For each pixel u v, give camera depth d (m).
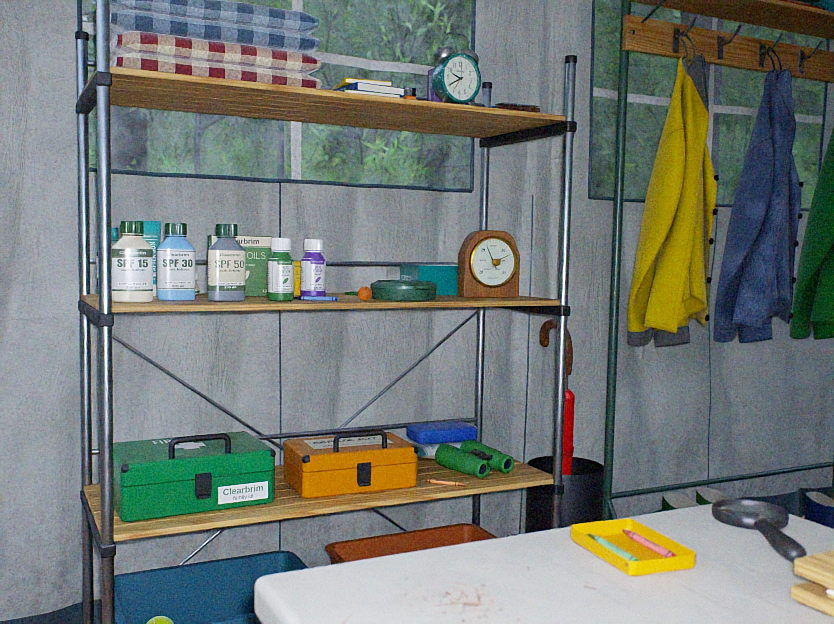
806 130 15.626
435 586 0.784
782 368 2.953
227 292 1.638
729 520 0.973
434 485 1.870
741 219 2.420
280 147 3.182
